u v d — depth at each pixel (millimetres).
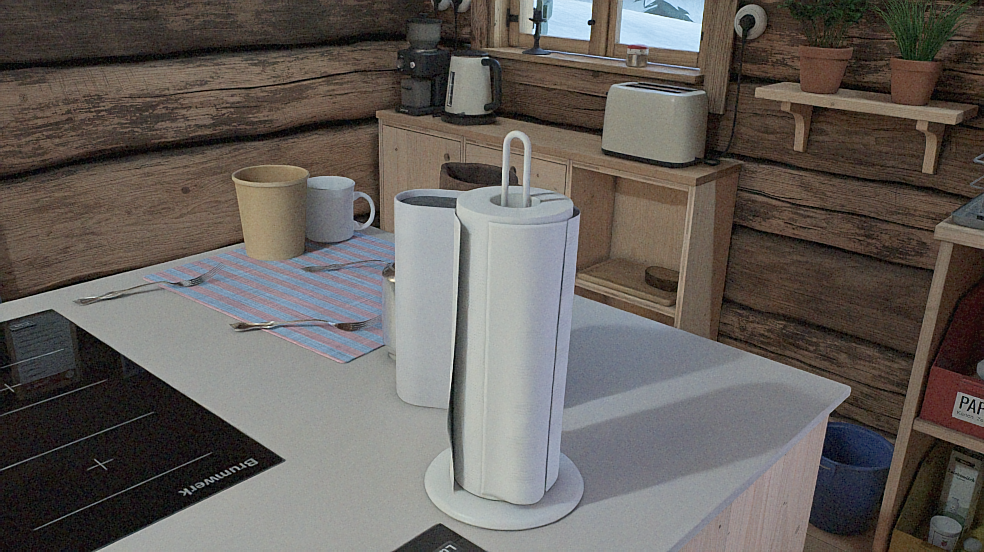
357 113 2963
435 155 2833
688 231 2267
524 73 2789
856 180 2206
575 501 775
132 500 766
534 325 695
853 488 2149
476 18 2866
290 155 2797
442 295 885
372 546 717
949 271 1723
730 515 857
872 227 2189
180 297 1203
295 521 745
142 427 880
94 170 2333
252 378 986
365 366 1022
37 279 2294
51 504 757
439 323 896
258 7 2574
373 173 3076
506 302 690
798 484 1001
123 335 1083
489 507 753
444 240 863
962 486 2063
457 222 697
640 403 957
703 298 2426
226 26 2510
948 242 1695
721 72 2336
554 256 688
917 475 1977
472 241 689
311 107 2811
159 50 2395
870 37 2085
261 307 1173
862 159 2167
